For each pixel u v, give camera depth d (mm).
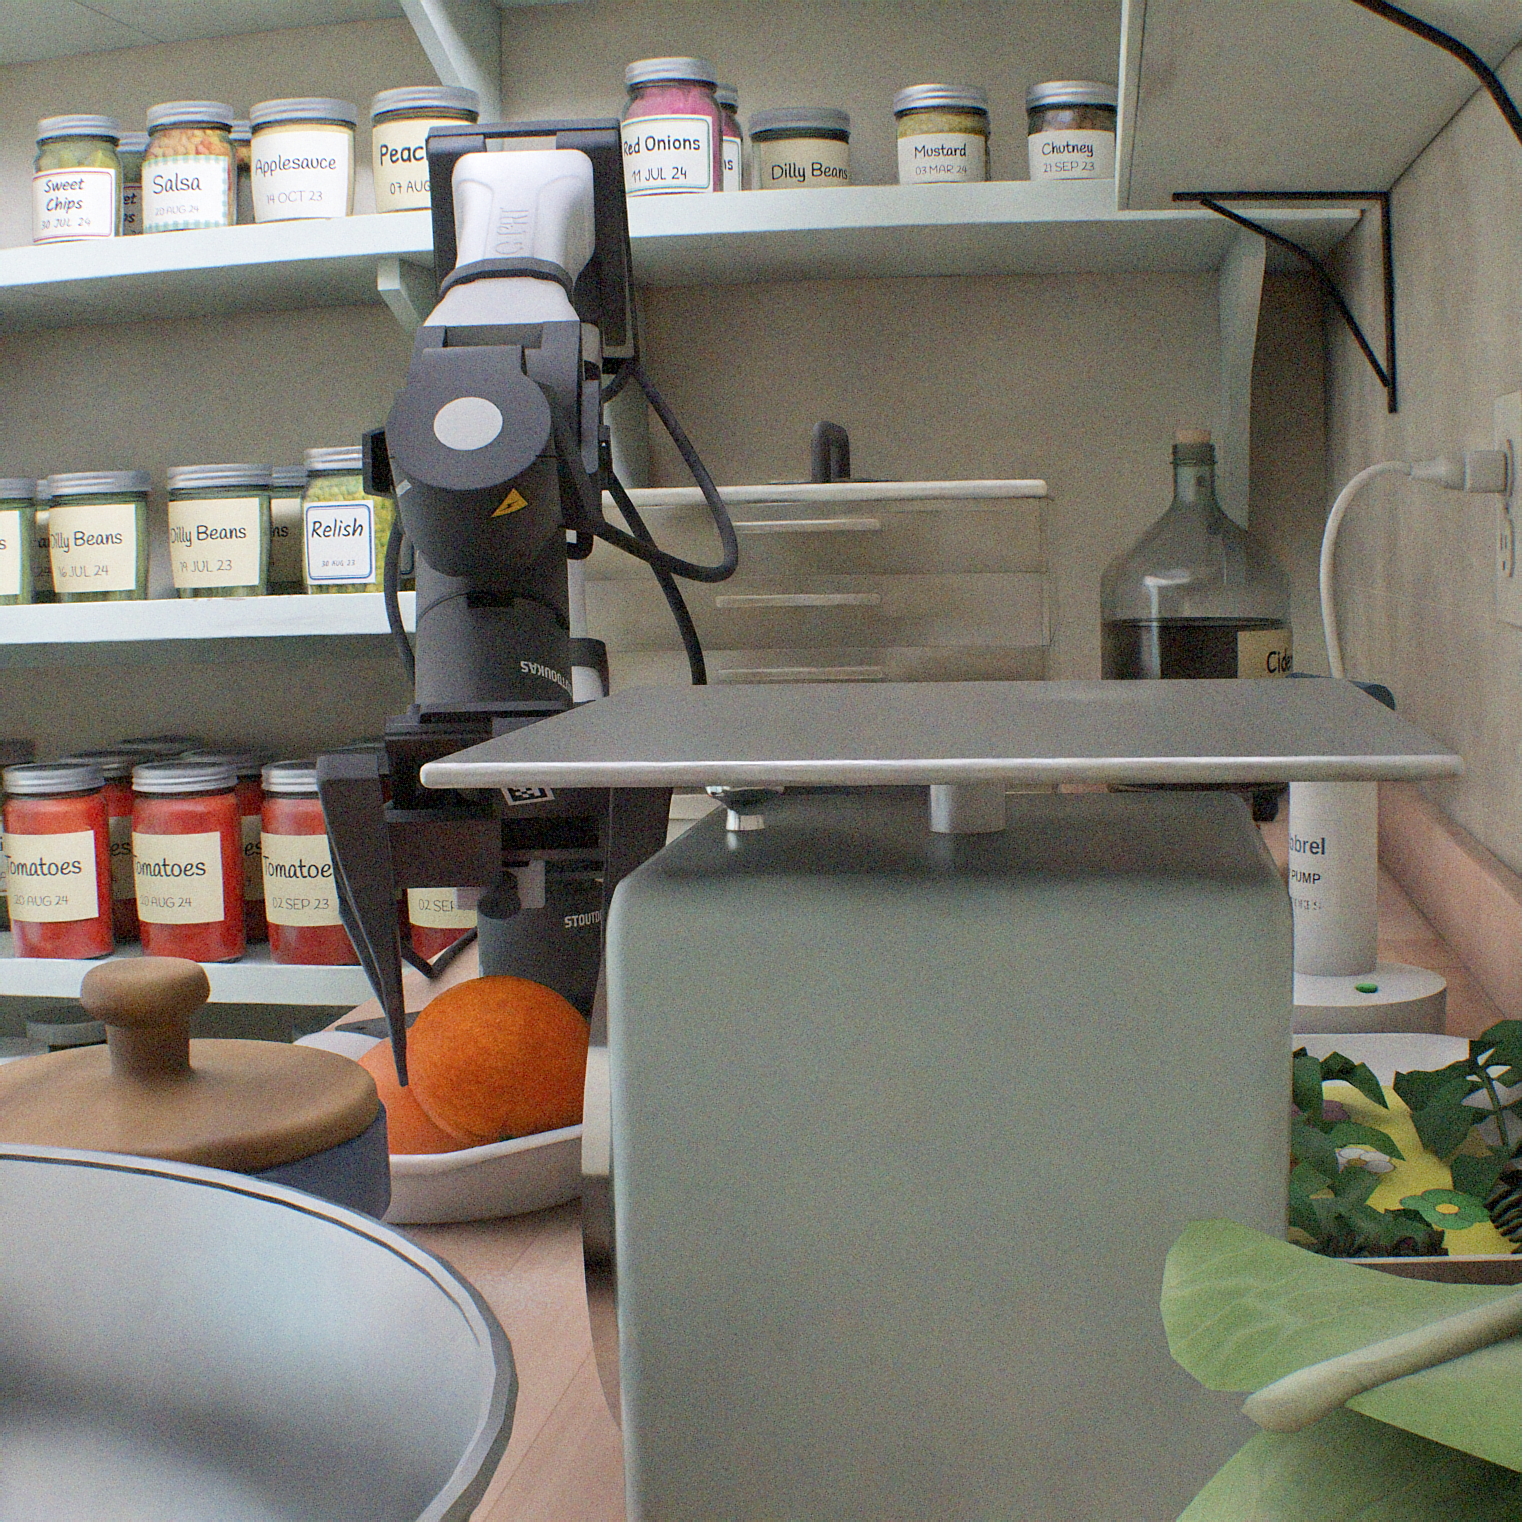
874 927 438
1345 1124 761
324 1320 401
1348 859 932
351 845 731
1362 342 1458
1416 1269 618
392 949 745
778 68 1971
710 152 1687
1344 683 571
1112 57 1925
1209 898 431
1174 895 433
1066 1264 436
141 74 2061
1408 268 1369
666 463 2027
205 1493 415
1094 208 1596
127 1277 433
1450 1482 227
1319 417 1934
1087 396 1963
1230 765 402
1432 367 1289
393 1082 777
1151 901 433
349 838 730
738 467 2017
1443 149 1202
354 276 1822
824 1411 446
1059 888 438
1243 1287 255
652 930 445
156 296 1882
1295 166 1338
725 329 2005
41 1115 563
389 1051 789
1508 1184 693
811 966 440
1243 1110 429
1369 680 1649
